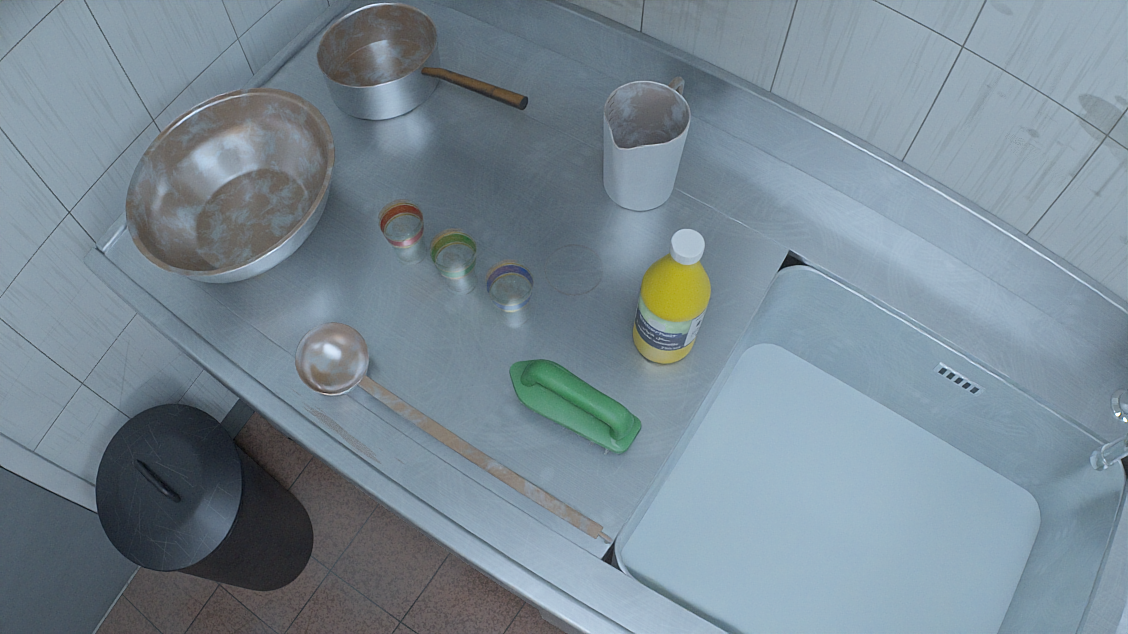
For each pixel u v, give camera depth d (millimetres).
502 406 921
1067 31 656
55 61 868
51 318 1089
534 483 880
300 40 1183
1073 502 989
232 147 1054
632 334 962
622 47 1080
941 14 749
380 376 937
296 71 1163
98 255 1007
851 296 1010
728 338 959
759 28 932
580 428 872
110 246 1021
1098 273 875
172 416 1287
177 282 996
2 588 1195
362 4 1230
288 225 1032
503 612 1632
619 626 800
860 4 808
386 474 884
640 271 1000
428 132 1101
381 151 1087
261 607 1622
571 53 1154
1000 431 1027
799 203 1048
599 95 1131
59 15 833
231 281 928
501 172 1069
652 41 1048
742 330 964
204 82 1163
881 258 1010
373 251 1014
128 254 1017
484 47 1177
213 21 1105
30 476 1164
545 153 1083
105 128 1018
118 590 1599
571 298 983
